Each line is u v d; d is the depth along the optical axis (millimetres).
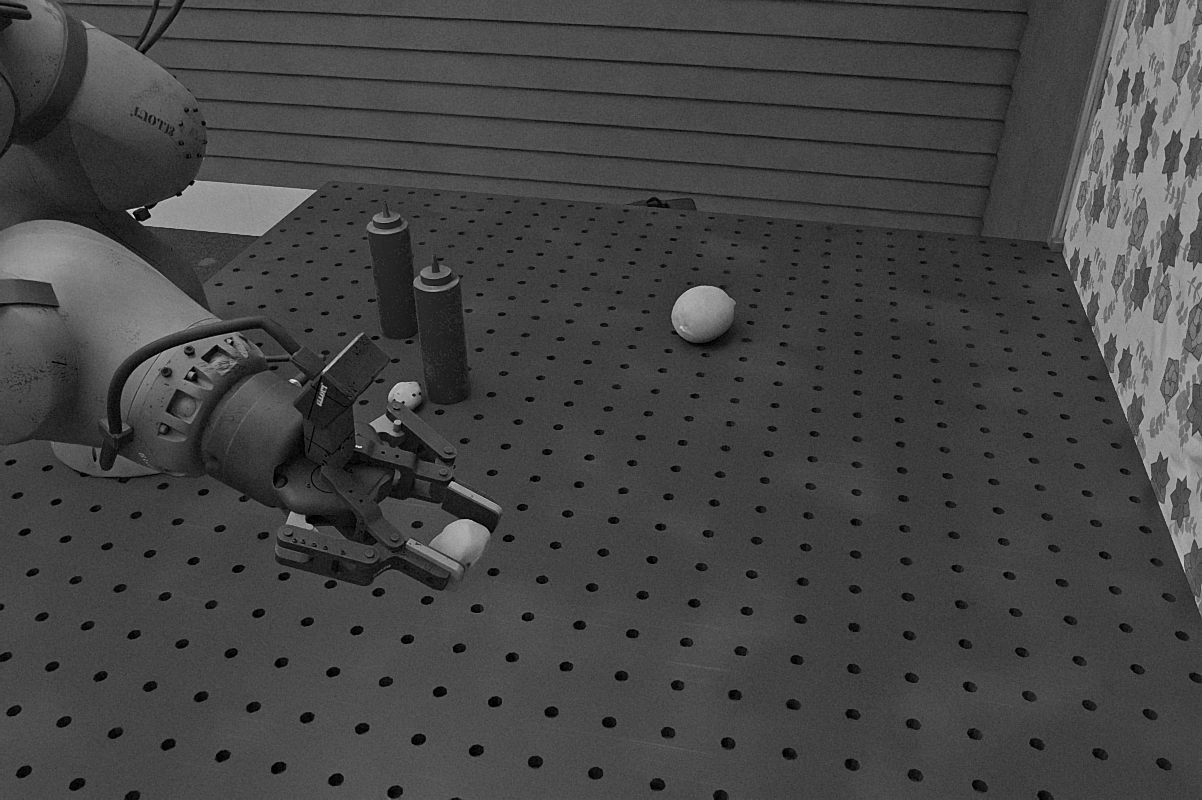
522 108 3215
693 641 912
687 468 1130
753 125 3083
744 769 798
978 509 1069
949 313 1437
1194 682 868
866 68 2918
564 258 1589
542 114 3210
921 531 1039
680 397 1252
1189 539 984
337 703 853
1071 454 1151
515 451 1157
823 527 1045
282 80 3346
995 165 2991
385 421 658
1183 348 1059
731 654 899
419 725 834
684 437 1180
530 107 3208
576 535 1035
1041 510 1067
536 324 1409
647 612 943
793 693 862
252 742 818
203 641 911
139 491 1095
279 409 598
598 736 825
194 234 3720
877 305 1457
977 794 777
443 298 1159
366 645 908
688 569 992
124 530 1040
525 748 815
